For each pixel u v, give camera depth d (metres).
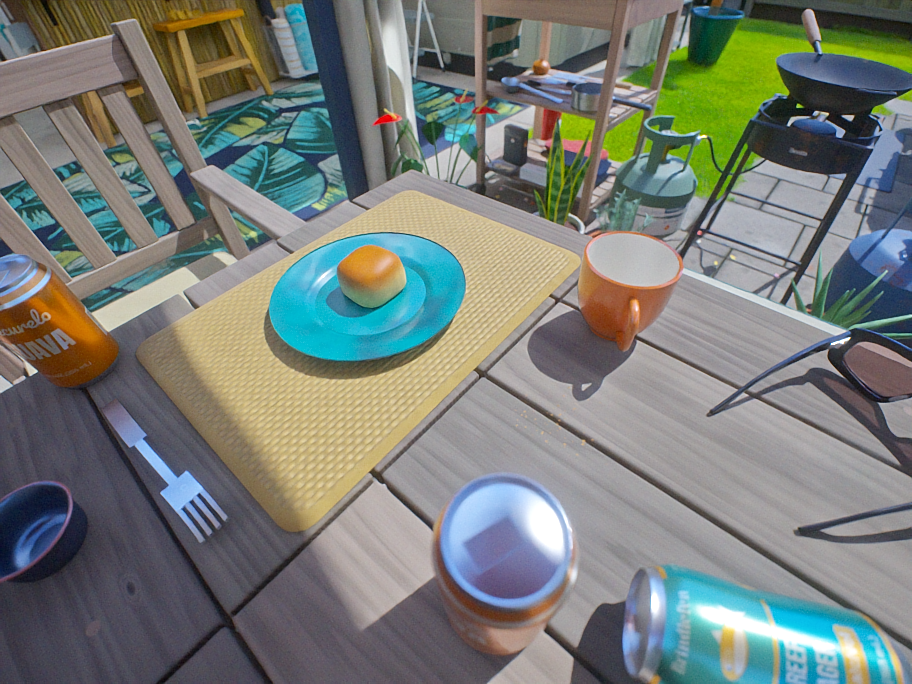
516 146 1.923
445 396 0.371
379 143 1.788
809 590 0.258
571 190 1.392
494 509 0.185
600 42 3.388
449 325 0.429
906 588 0.254
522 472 0.322
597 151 1.536
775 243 1.735
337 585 0.273
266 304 0.464
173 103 0.846
